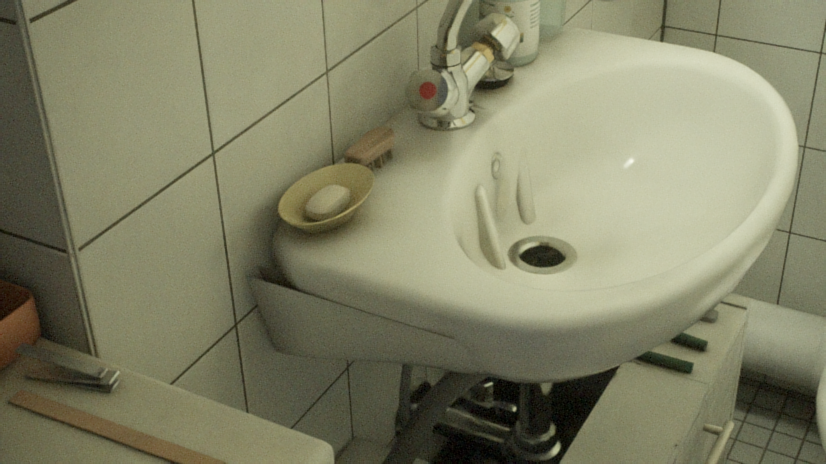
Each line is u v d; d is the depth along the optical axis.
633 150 1.154
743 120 1.095
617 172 1.150
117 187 0.755
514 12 1.113
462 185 0.987
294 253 0.883
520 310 0.812
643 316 0.822
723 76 1.125
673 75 1.150
